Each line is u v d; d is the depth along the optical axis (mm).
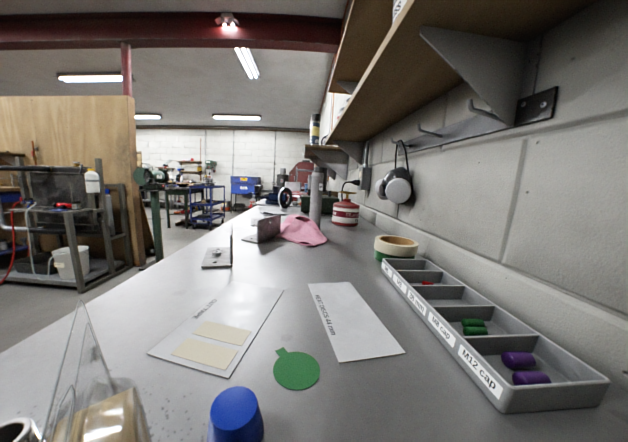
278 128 6517
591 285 198
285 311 281
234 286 335
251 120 5780
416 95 487
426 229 531
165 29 1917
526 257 271
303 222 700
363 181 1011
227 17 1850
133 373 168
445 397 163
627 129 174
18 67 2749
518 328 224
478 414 148
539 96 252
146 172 2037
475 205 370
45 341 188
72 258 1642
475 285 359
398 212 709
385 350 215
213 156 6639
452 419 145
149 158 6600
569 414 145
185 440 125
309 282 370
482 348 202
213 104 4494
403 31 279
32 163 2099
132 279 328
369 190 1032
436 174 496
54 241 2283
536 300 253
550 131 246
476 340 199
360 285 366
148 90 3695
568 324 215
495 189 328
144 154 6565
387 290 351
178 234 3812
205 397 155
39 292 1662
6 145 2051
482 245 350
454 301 313
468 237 385
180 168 6686
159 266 386
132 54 2526
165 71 2996
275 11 1827
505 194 309
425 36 265
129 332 214
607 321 183
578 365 166
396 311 290
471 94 380
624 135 176
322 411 151
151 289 305
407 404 157
